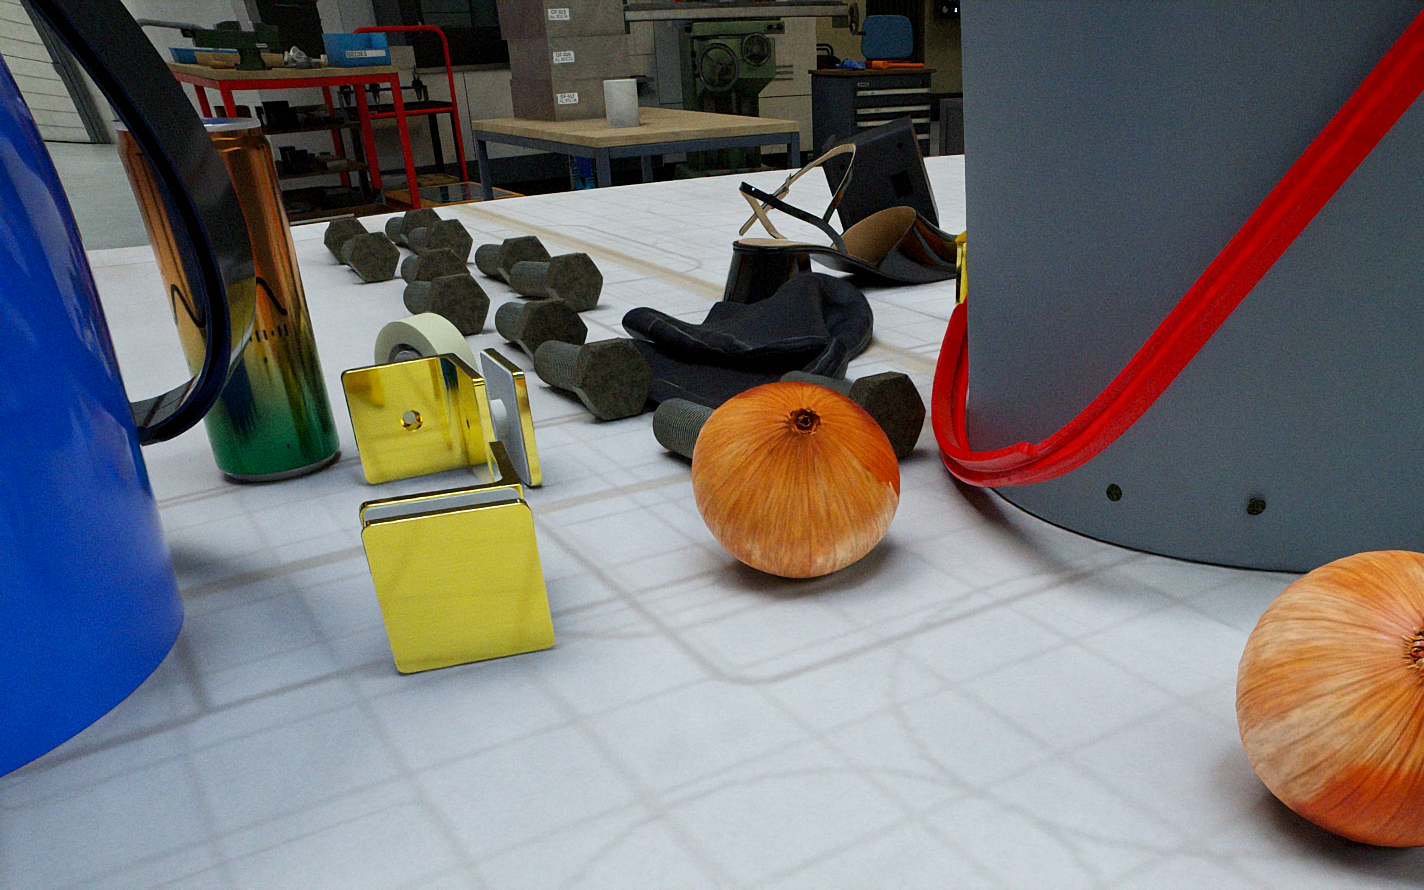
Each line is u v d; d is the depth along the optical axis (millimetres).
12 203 291
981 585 410
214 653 372
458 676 357
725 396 585
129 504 346
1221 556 416
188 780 310
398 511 346
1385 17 308
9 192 291
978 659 363
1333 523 399
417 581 343
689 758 317
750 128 2334
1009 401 451
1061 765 312
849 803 298
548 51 2474
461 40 6469
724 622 387
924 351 684
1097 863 276
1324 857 277
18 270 291
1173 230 363
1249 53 324
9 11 11291
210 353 351
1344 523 399
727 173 6467
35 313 297
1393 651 254
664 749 321
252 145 444
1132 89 348
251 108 6229
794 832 288
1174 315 345
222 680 357
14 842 287
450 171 6752
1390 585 263
